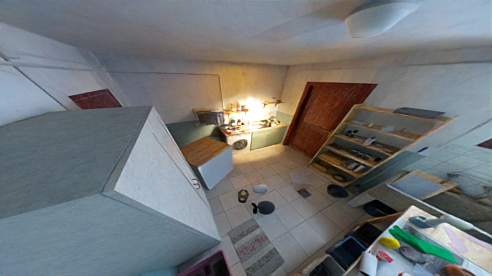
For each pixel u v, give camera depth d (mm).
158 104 1981
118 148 322
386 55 1353
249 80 2335
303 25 603
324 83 1992
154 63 1621
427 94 1228
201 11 487
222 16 525
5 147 322
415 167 1475
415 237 886
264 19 547
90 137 379
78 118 548
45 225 198
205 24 606
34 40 738
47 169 247
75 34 769
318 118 2427
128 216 277
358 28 478
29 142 347
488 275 720
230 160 2267
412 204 1220
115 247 361
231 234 1510
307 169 2606
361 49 1085
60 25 635
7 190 201
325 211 1786
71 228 228
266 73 2378
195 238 713
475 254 807
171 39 847
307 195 2025
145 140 435
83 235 258
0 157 282
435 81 1166
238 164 2736
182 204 570
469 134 1117
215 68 1957
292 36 765
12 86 543
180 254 874
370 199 1572
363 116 1728
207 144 2019
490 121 1020
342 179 2225
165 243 538
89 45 1033
